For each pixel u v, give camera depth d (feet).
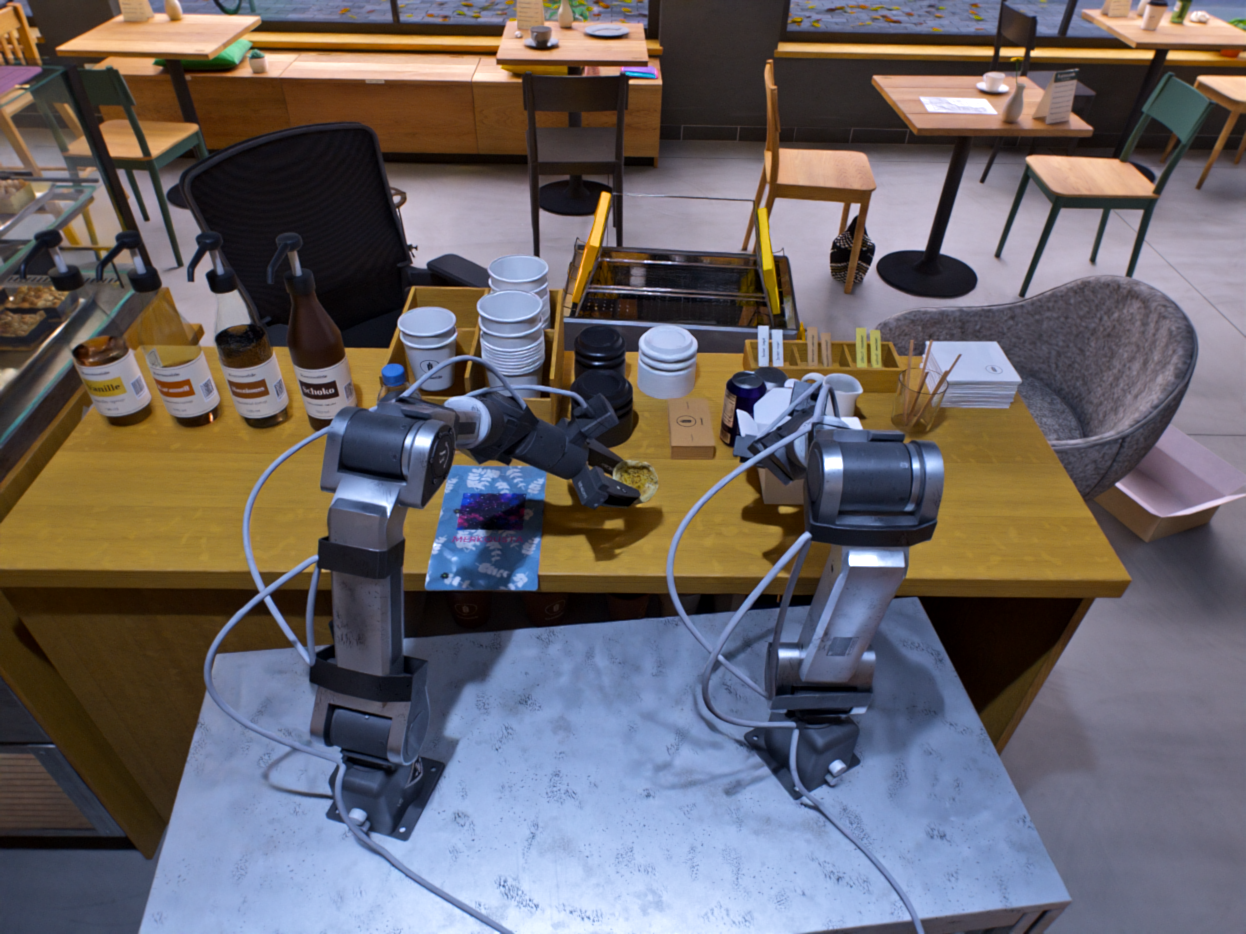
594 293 10.761
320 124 6.954
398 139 14.443
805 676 2.724
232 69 13.943
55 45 14.775
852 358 5.019
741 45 14.777
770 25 14.564
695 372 4.974
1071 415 6.746
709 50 14.831
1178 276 12.160
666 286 10.931
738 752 3.120
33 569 3.739
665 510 4.084
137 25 12.393
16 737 4.651
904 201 13.969
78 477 4.191
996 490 4.235
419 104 14.059
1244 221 13.624
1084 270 12.246
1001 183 14.618
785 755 3.023
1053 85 9.668
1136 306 6.352
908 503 2.233
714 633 3.532
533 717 3.217
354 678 2.591
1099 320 6.687
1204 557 7.940
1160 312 6.108
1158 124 15.677
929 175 14.829
